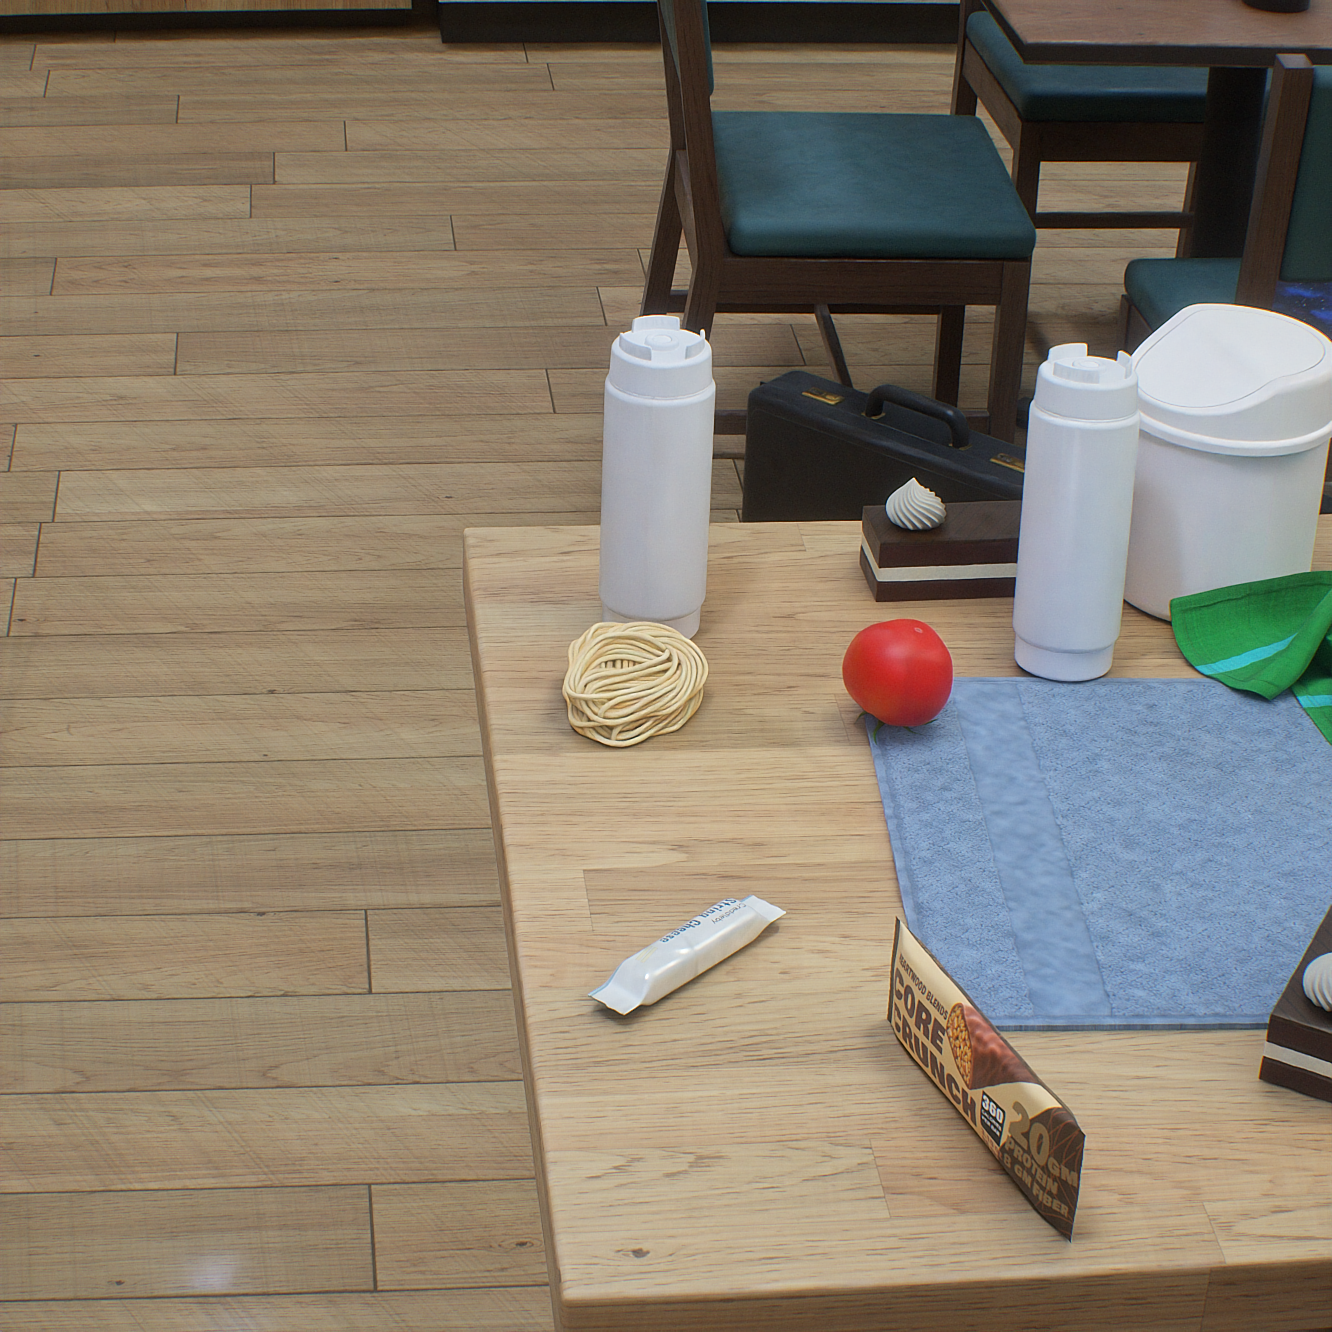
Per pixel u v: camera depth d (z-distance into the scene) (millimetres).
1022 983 1596
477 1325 2785
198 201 5160
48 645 3840
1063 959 1615
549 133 5492
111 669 3794
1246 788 1769
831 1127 1493
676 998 1582
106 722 3683
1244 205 4117
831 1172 1463
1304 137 3281
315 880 3406
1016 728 1820
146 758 3616
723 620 1931
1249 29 3692
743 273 3910
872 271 3920
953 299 3945
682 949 1584
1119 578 1850
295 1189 2944
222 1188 2943
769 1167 1465
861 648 1782
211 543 4090
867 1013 1576
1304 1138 1493
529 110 5595
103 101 5586
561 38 5932
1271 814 1745
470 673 3813
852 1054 1545
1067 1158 1406
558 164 5357
